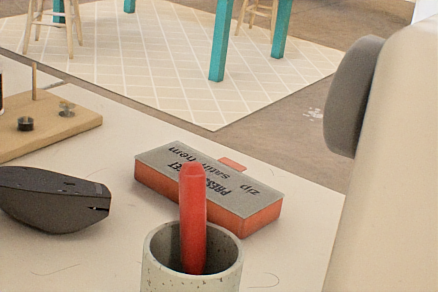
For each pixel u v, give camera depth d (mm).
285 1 3464
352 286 289
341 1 5523
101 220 572
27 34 3133
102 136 734
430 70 238
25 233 538
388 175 262
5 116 719
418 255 264
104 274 501
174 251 440
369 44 305
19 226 546
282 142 2567
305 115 2873
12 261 500
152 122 788
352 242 283
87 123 737
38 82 867
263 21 4441
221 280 383
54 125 713
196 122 2635
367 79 293
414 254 265
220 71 3099
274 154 2453
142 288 407
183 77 3130
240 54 3610
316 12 4951
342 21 4776
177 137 757
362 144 269
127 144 723
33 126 694
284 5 3476
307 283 522
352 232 281
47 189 532
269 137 2597
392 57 247
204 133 2555
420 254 263
